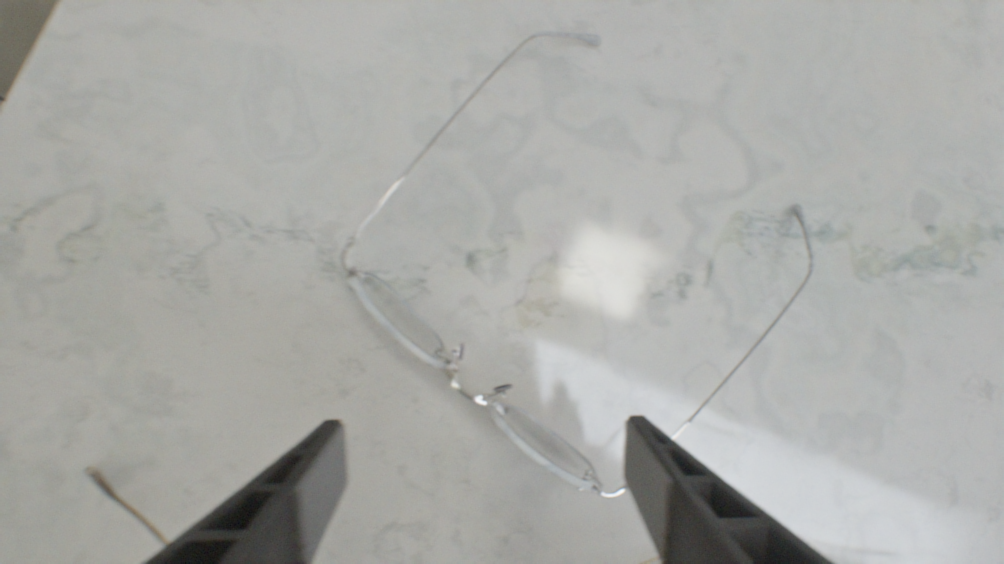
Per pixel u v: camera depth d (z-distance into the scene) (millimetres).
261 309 241
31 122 245
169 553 83
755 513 95
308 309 242
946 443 244
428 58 252
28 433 235
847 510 241
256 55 250
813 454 242
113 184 244
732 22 257
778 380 244
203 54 250
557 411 241
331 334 241
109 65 248
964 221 252
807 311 247
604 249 247
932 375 246
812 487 241
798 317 247
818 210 251
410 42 253
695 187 250
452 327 243
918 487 242
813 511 240
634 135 252
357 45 252
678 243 248
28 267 240
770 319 247
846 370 246
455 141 249
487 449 239
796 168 252
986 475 243
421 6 254
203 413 237
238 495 100
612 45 255
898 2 260
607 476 239
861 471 242
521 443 198
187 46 250
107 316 239
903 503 241
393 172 248
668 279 247
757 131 253
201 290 241
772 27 258
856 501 241
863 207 252
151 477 234
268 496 103
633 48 255
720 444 242
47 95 246
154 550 232
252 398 238
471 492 237
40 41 248
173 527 233
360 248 244
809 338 246
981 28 260
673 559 109
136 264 241
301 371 240
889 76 257
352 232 245
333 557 234
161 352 239
